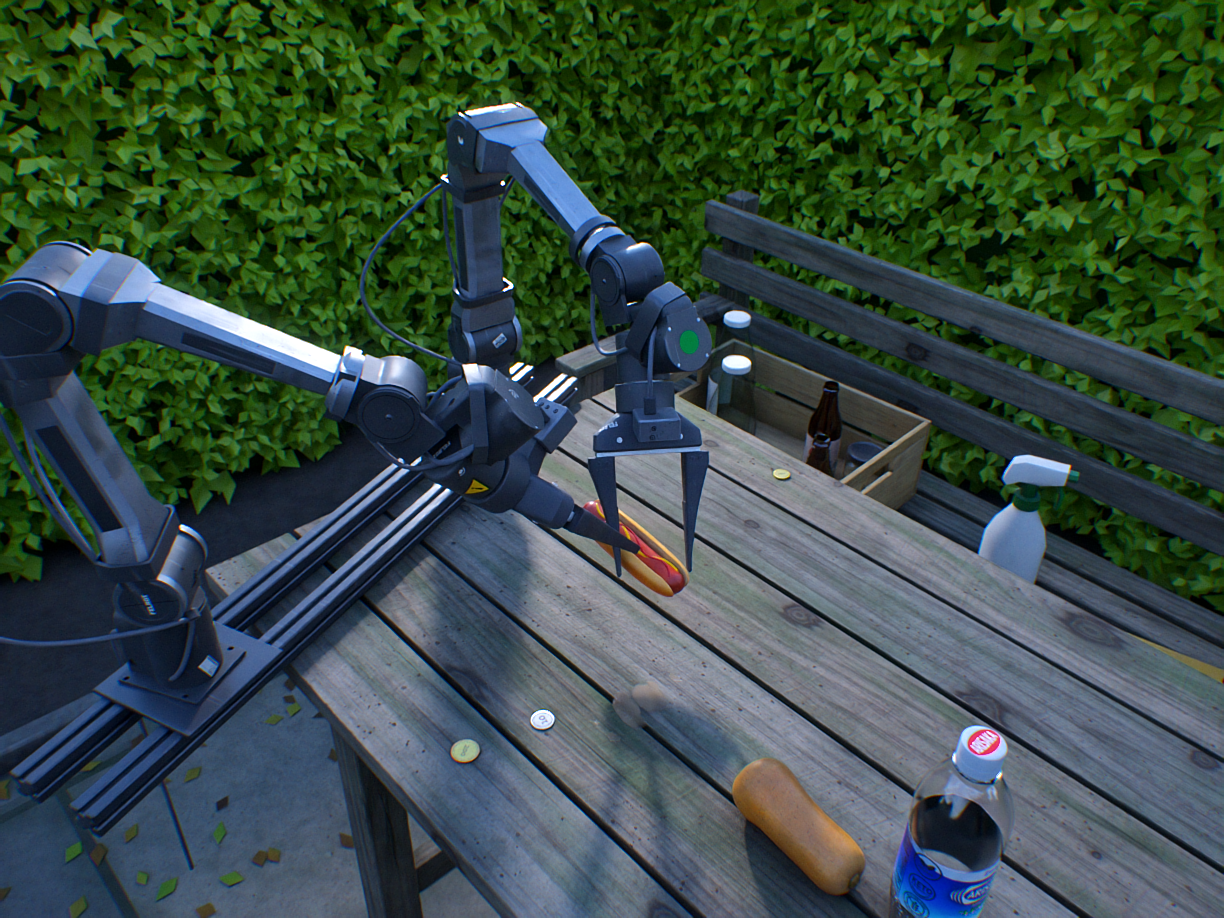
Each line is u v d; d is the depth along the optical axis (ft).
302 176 7.574
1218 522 4.985
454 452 2.884
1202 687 3.512
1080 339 5.159
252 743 6.308
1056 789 3.144
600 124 9.554
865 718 3.371
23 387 2.628
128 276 2.623
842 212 8.292
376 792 4.273
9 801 5.934
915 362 5.957
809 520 4.275
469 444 2.849
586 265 3.478
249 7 6.751
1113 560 7.515
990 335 5.528
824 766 3.206
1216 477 4.911
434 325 9.101
